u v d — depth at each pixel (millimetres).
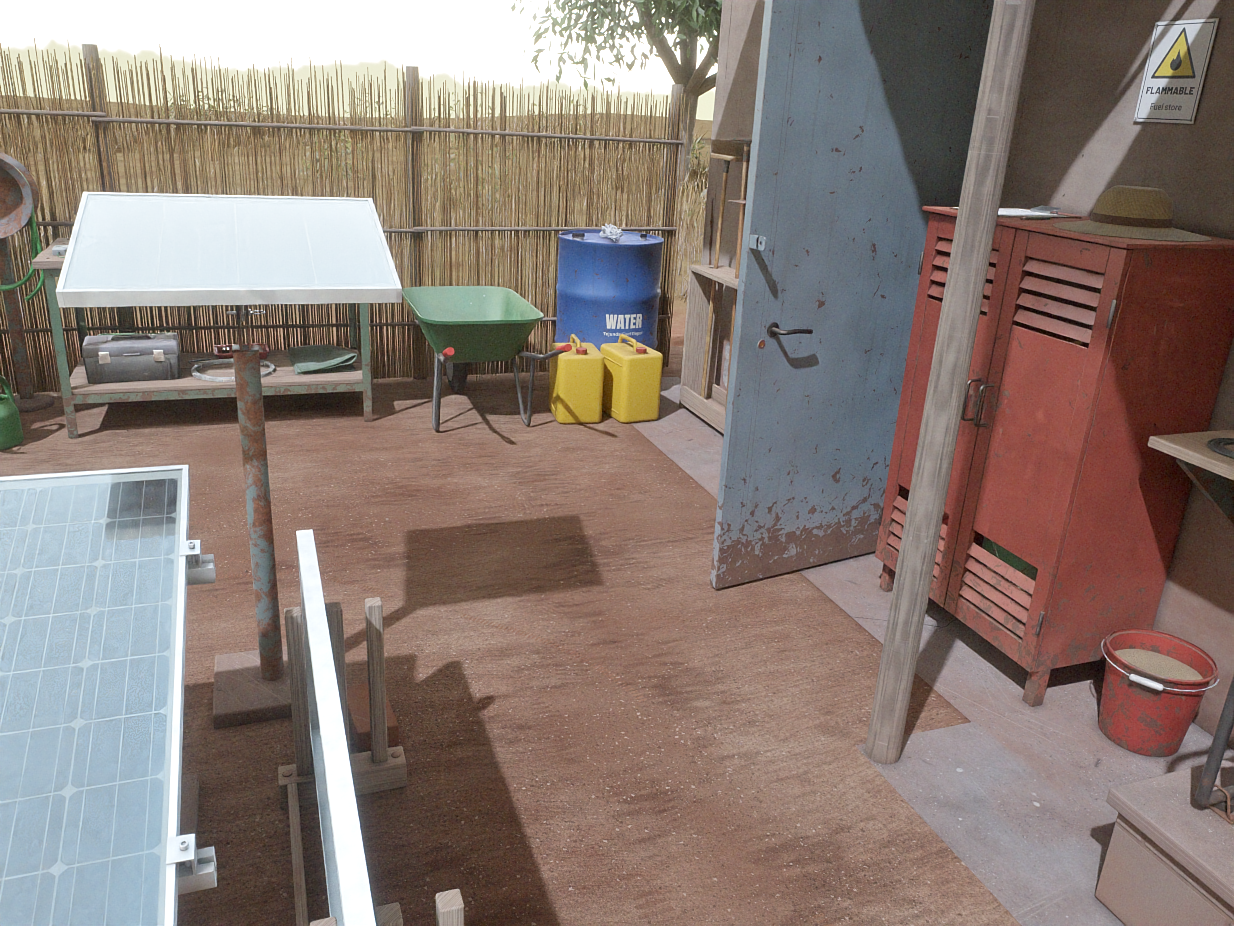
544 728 2560
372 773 2263
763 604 3273
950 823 2299
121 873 1301
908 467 3174
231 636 2898
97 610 1672
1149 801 1978
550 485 4177
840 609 3270
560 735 2535
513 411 5134
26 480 1920
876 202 3124
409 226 5323
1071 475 2525
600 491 4143
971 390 2864
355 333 5291
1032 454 2654
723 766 2454
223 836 2131
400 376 5539
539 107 5287
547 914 1976
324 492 3968
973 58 3132
